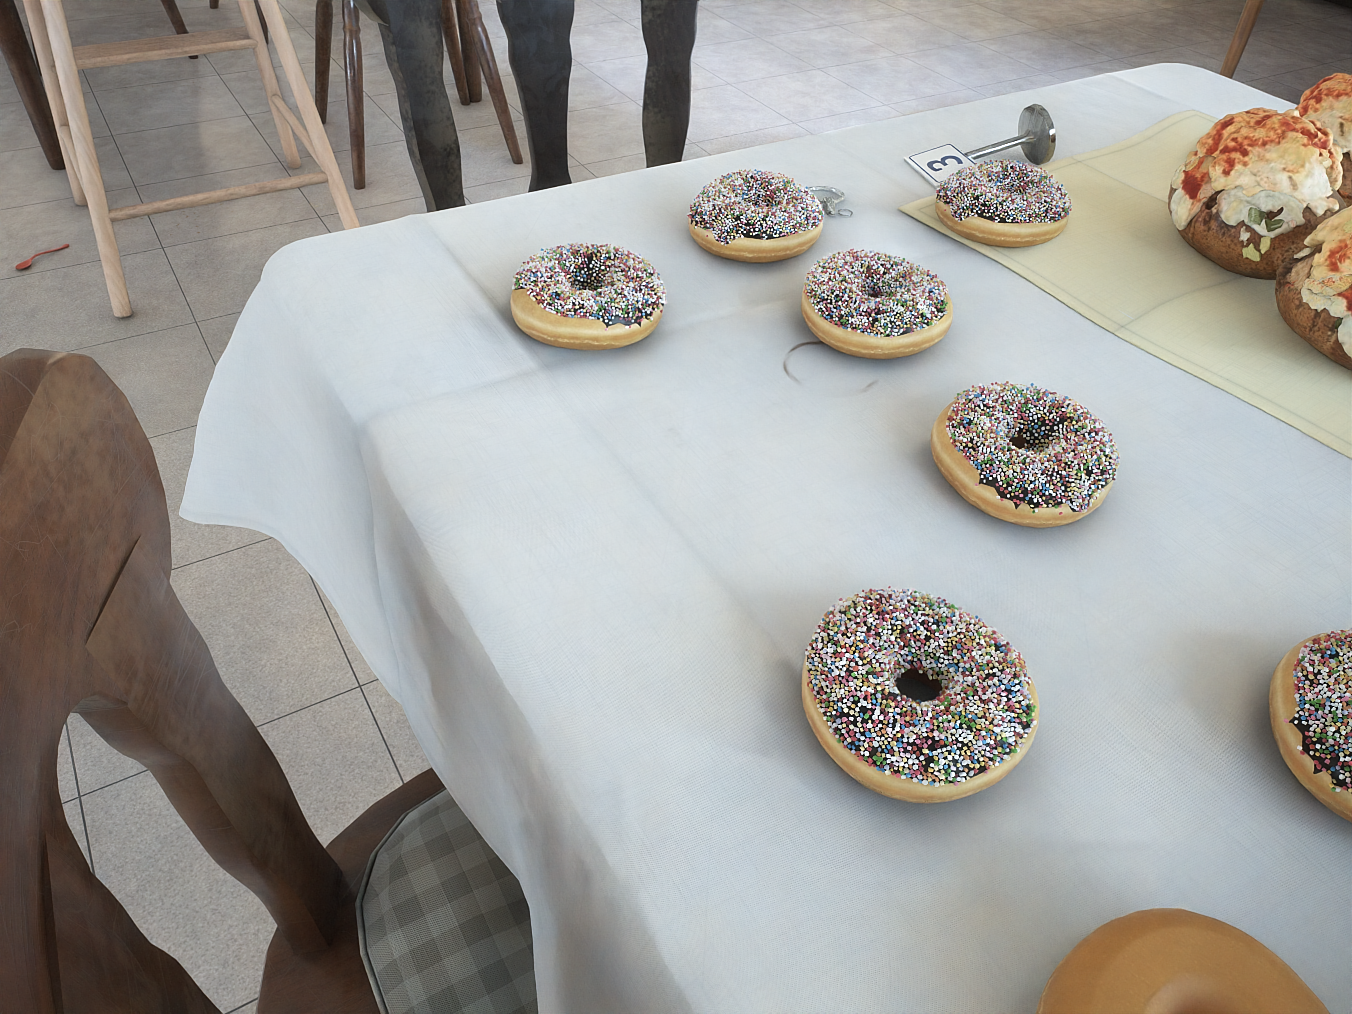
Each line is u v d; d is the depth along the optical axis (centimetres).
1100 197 72.1
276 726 124.4
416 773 120.4
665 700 37.5
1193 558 44.5
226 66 291.8
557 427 49.5
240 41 216.3
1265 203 59.7
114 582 42.2
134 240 213.4
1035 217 63.5
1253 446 50.9
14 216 219.0
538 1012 49.8
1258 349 57.7
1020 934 31.4
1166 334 58.4
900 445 49.6
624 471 47.3
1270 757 36.8
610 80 297.0
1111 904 32.3
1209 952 27.7
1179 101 87.8
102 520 41.8
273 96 227.4
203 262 207.8
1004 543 44.7
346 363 52.9
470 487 45.9
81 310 192.4
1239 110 86.8
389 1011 55.6
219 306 195.6
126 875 109.4
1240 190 60.9
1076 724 37.5
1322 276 54.3
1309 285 54.8
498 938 57.9
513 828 45.6
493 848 56.7
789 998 29.6
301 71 189.7
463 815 63.7
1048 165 75.9
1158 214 70.5
